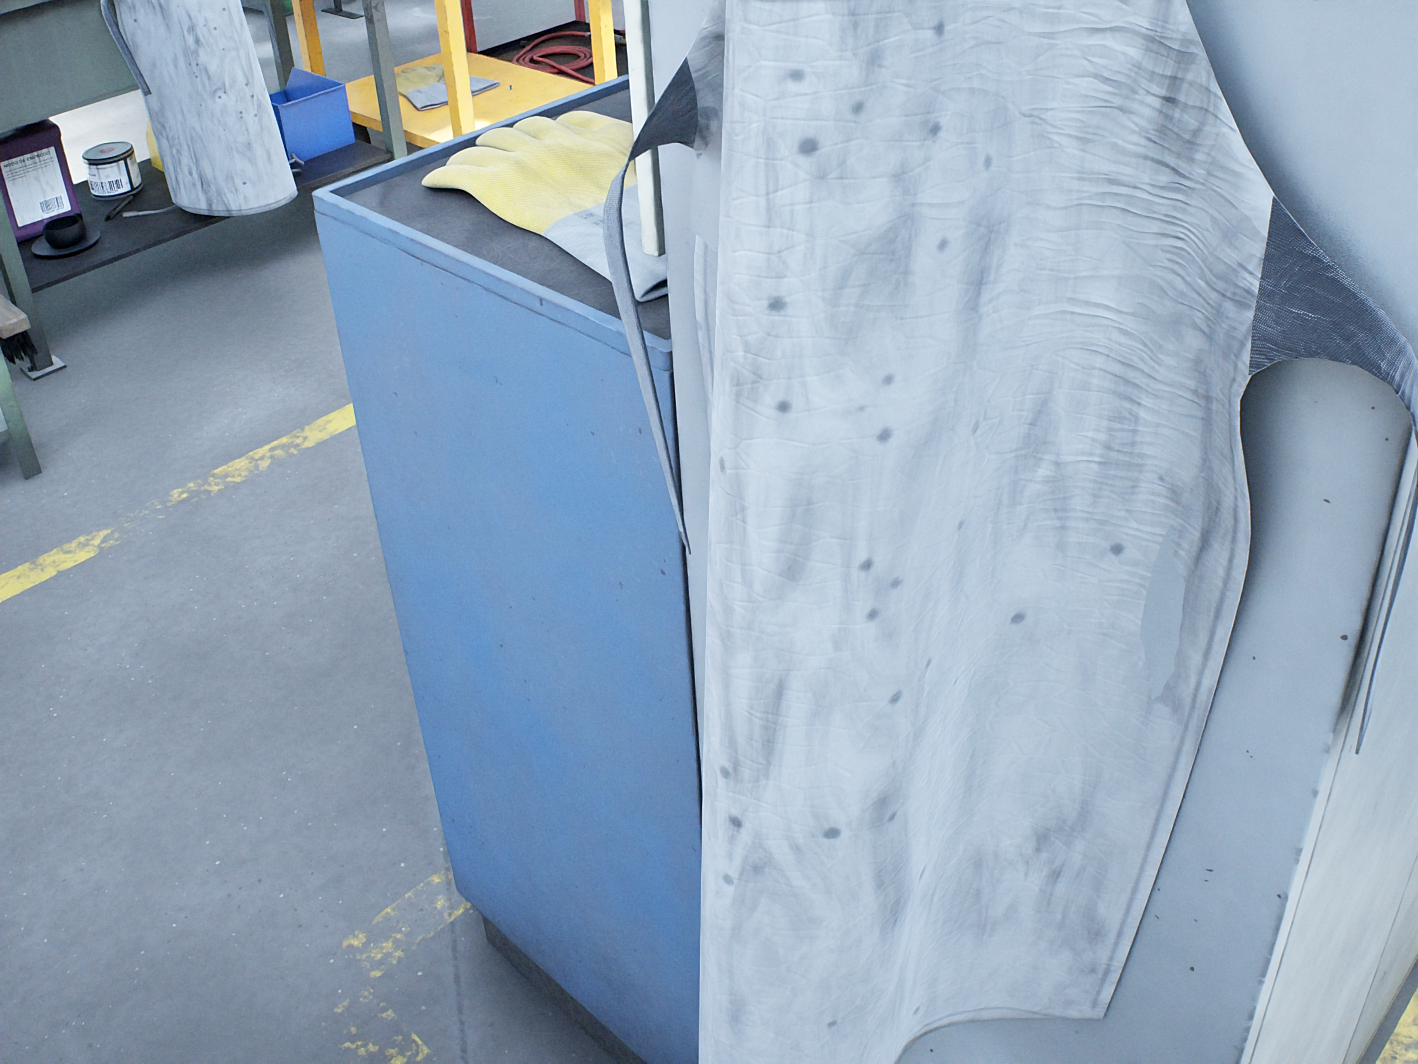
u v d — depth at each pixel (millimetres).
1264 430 586
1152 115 552
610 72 3729
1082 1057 844
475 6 5478
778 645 598
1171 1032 773
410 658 1410
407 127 3641
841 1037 704
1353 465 560
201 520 2447
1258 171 528
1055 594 683
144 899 1700
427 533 1258
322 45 5141
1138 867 738
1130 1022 797
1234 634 637
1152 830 721
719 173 782
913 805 667
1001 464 630
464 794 1450
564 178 1126
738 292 536
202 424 2745
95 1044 1514
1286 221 527
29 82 2810
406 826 1791
